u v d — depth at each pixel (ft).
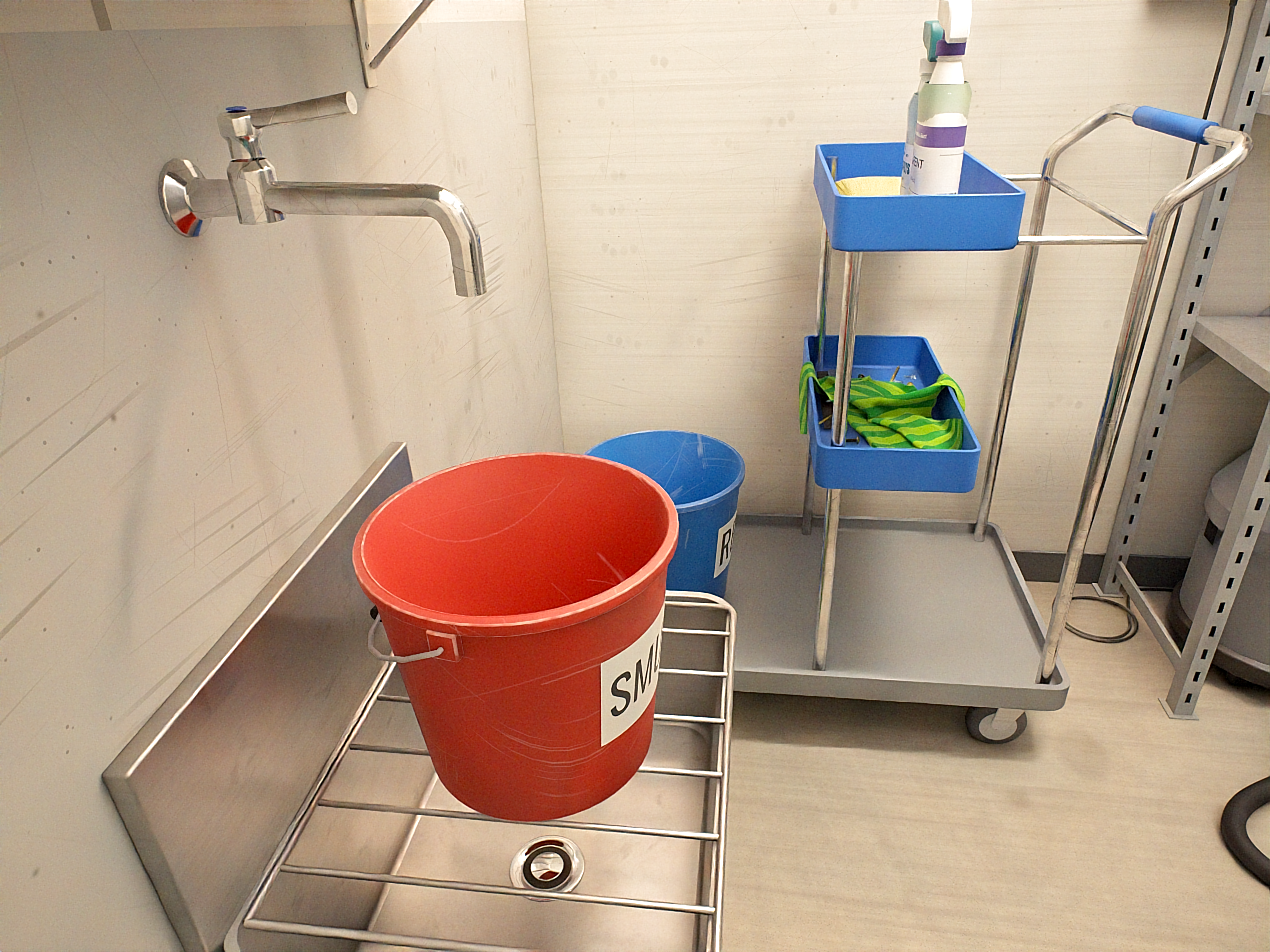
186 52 2.031
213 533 2.189
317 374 2.688
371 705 2.873
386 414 3.204
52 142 1.654
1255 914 3.908
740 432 5.989
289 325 2.517
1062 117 4.791
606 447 5.409
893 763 4.771
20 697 1.620
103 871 1.845
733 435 6.008
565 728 2.228
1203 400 5.445
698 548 4.876
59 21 1.665
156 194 1.944
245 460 2.318
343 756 2.679
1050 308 5.300
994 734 4.792
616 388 5.956
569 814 2.429
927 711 5.113
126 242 1.856
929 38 3.657
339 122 2.779
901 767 4.743
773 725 5.060
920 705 5.159
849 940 3.872
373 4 3.000
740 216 5.285
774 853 4.288
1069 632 5.704
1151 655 5.474
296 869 2.322
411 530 2.585
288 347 2.515
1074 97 4.737
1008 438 5.744
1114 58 4.623
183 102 2.026
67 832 1.743
